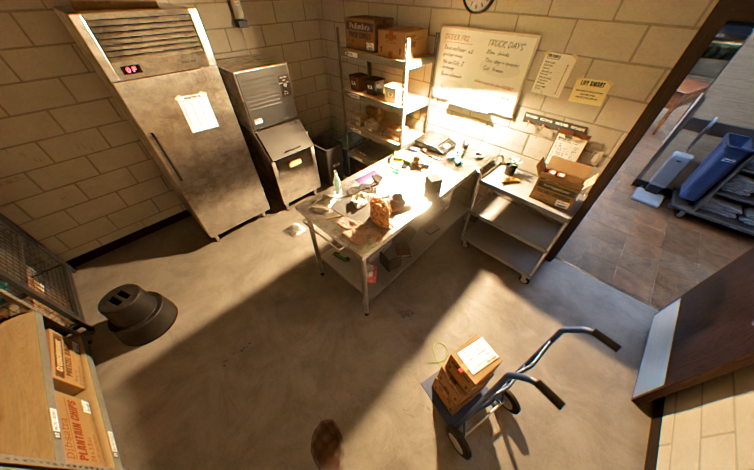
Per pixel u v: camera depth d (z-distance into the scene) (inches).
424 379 78.14
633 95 69.69
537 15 74.62
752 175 120.10
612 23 65.81
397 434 68.68
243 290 99.68
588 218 131.52
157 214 119.40
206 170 96.27
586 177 80.16
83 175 96.01
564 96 79.70
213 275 104.54
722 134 121.21
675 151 129.15
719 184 116.86
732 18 55.24
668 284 103.30
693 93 192.85
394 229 73.35
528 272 99.56
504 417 71.54
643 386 73.20
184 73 78.88
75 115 87.84
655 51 63.44
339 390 75.87
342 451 66.13
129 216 112.11
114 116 94.60
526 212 103.07
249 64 101.63
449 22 90.92
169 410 72.04
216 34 104.40
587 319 92.37
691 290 81.82
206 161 94.83
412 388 76.40
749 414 50.08
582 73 74.30
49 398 56.89
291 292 99.23
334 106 155.97
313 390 75.81
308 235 121.12
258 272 105.78
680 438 60.30
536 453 66.17
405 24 101.83
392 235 72.59
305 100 145.68
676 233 124.16
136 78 72.07
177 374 78.54
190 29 75.44
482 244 109.83
